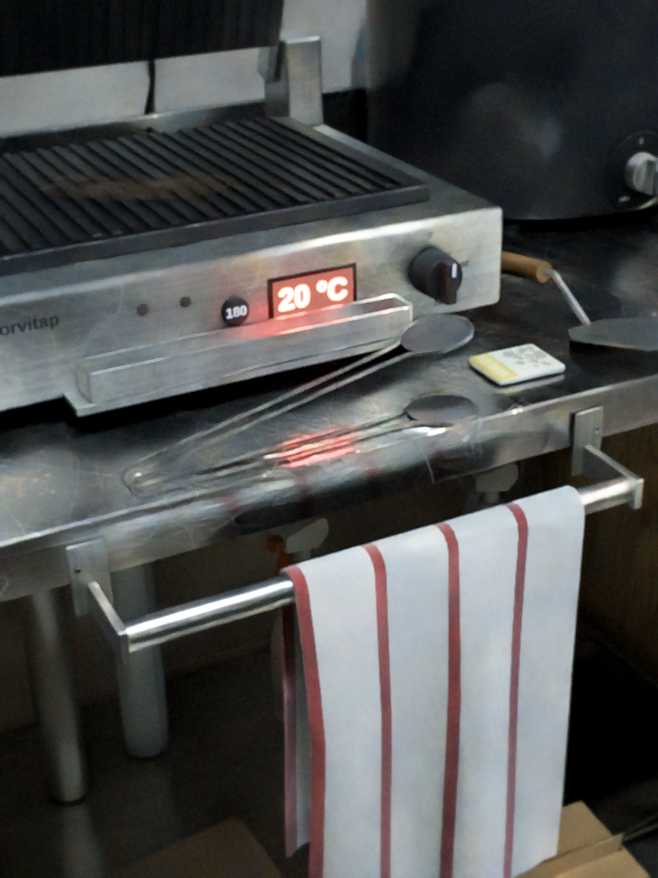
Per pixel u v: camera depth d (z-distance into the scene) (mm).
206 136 1126
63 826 1482
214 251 906
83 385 864
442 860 947
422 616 839
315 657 808
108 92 1394
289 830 911
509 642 885
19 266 872
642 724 1582
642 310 1048
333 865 884
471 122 1187
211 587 1716
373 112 1297
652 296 1074
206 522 813
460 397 908
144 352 889
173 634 761
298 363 918
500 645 880
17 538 760
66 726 1466
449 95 1188
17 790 1536
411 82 1217
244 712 1653
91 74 1379
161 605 1691
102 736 1618
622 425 944
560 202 1202
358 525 1787
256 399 917
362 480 856
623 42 1148
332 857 880
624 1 1132
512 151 1184
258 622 1776
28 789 1537
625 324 997
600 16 1131
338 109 1501
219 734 1617
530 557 863
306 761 900
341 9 1477
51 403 918
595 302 1065
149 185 991
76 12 1024
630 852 1430
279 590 786
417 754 889
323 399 915
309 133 1121
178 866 1384
